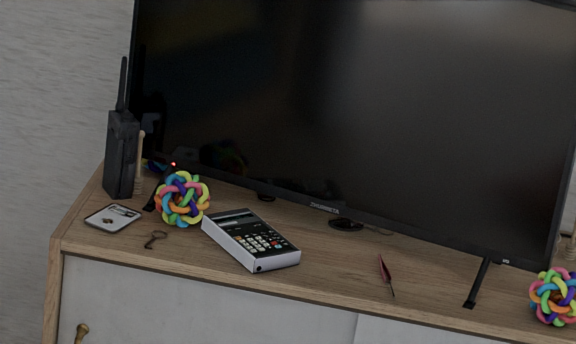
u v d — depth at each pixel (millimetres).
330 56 2553
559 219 2512
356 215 2635
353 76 2550
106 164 2715
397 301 2522
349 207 2634
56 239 2561
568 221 2819
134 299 2611
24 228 3004
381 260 2615
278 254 2551
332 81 2567
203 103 2665
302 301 2537
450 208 2569
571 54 2409
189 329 2616
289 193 2666
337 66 2554
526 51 2433
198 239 2619
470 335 2512
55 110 2898
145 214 2673
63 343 2666
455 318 2500
